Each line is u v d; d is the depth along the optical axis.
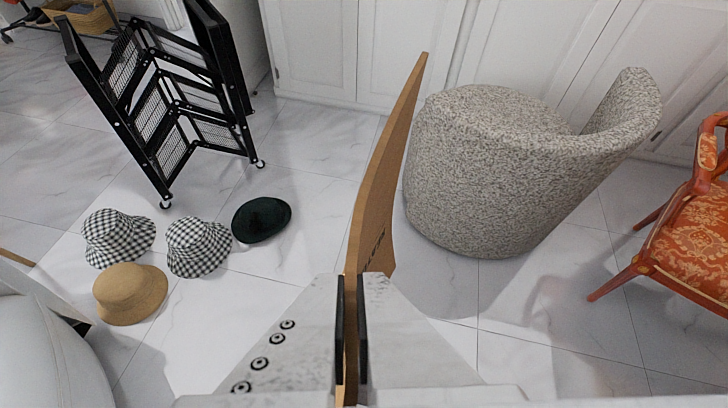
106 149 1.849
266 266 1.456
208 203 1.650
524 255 1.533
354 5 1.629
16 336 0.834
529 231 1.299
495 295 1.412
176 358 1.223
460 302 1.388
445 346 0.079
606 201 1.745
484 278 1.457
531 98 1.532
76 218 1.572
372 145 1.940
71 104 2.071
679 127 1.730
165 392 1.157
